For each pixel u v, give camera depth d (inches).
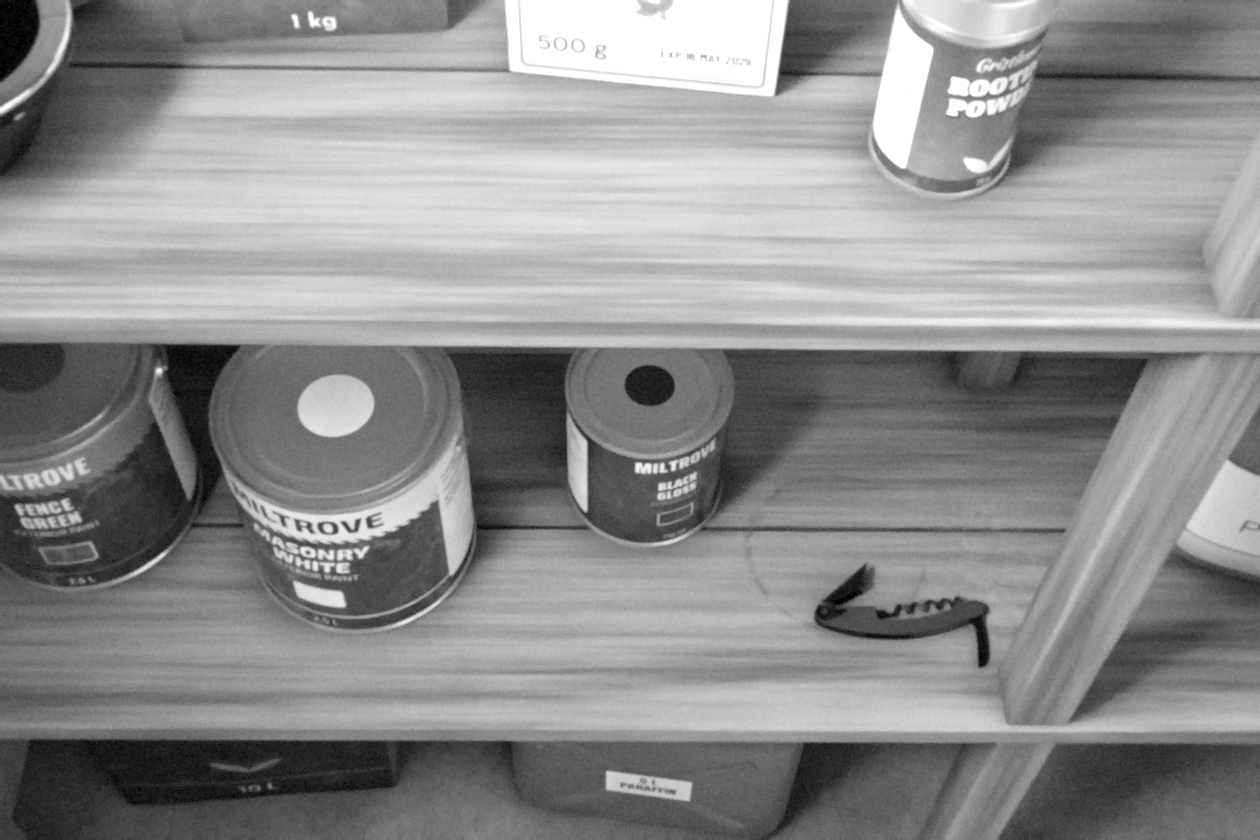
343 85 29.17
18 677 40.43
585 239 27.21
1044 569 42.72
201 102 28.86
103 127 28.47
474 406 45.37
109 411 37.63
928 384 46.09
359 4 29.31
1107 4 30.80
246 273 26.66
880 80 29.49
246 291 26.45
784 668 40.95
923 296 26.65
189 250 26.92
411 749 57.07
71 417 37.54
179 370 45.88
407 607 40.80
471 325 26.34
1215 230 26.75
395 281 26.63
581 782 52.82
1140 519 31.87
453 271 26.77
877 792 56.49
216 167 27.98
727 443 44.82
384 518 37.04
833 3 30.68
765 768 49.79
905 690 40.67
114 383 38.15
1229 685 40.92
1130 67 29.84
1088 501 33.55
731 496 43.85
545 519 43.33
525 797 55.11
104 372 38.28
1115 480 31.82
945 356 47.58
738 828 54.20
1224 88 29.54
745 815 53.25
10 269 26.62
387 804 55.91
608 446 39.20
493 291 26.54
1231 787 56.83
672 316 26.32
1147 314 26.53
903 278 26.86
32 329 26.38
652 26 28.09
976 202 27.85
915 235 27.40
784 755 49.06
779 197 27.83
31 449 36.92
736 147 28.48
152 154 28.13
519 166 28.13
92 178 27.78
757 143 28.54
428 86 29.19
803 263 27.01
